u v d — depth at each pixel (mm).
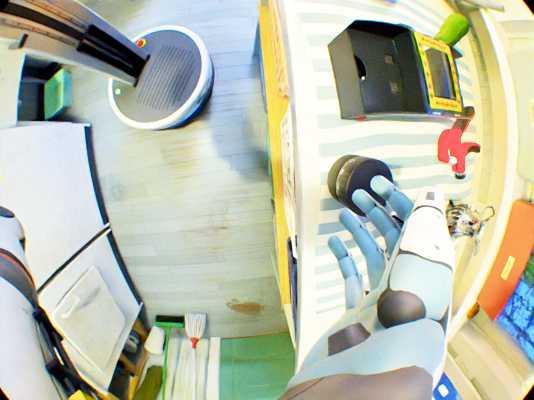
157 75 689
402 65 147
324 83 206
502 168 210
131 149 1004
